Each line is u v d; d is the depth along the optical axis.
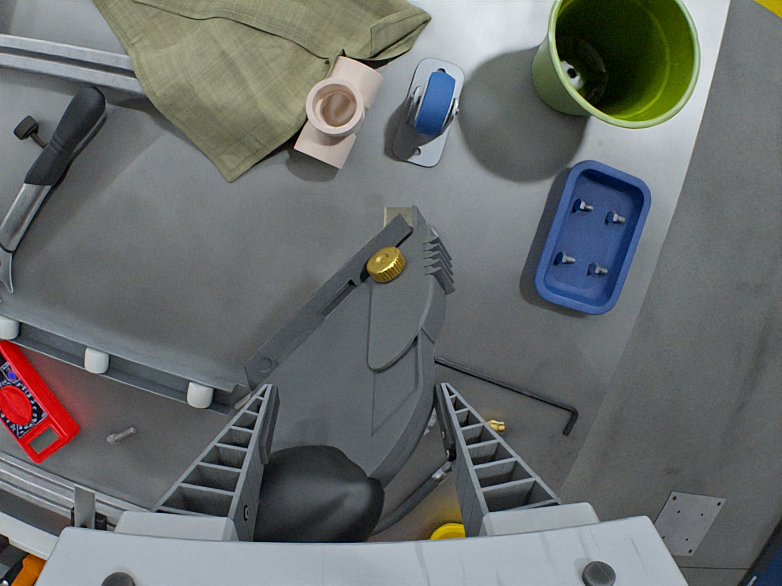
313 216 0.415
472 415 0.156
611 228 0.424
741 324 1.365
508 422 0.466
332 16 0.362
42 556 0.394
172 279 0.422
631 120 0.304
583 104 0.296
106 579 0.068
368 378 0.181
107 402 0.446
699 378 1.398
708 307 1.346
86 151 0.392
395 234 0.224
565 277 0.432
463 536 0.492
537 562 0.080
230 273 0.423
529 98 0.400
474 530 0.119
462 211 0.420
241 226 0.415
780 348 1.393
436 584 0.076
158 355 0.437
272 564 0.078
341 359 0.196
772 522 1.574
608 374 0.460
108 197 0.403
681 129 0.409
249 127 0.369
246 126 0.369
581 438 0.475
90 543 0.076
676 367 1.385
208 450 0.131
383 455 0.154
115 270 0.418
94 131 0.389
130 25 0.368
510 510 0.112
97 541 0.077
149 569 0.074
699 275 1.322
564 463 0.481
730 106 1.213
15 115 0.380
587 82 0.393
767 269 1.328
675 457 1.461
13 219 0.385
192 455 0.462
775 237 1.306
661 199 0.424
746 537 1.580
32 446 0.433
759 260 1.320
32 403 0.420
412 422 0.160
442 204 0.418
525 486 0.123
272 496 0.141
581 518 0.105
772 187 1.271
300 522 0.138
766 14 1.150
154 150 0.396
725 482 1.503
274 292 0.429
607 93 0.390
